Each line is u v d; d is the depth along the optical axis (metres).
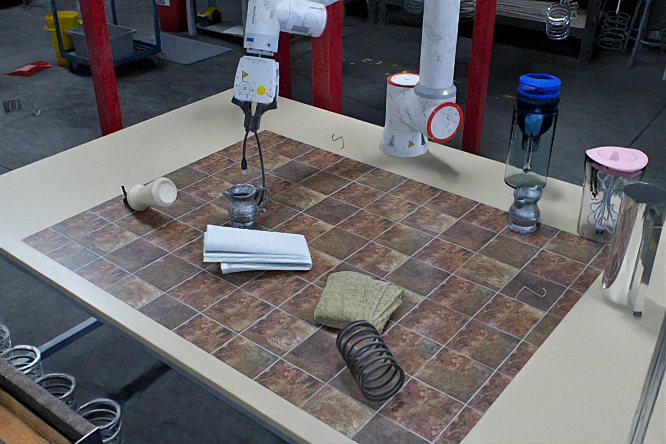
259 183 1.958
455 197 1.891
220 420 2.303
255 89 1.671
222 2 7.124
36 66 5.247
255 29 1.634
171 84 5.047
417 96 1.929
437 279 1.565
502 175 2.006
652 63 5.487
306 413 1.222
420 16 6.673
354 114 4.568
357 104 4.720
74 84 5.044
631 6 5.685
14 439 1.197
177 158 2.096
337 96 2.514
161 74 5.232
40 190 1.922
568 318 1.449
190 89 4.960
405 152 2.099
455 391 1.267
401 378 1.244
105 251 1.659
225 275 1.577
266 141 2.200
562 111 4.623
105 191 1.918
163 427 2.277
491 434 1.182
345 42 5.941
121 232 1.733
